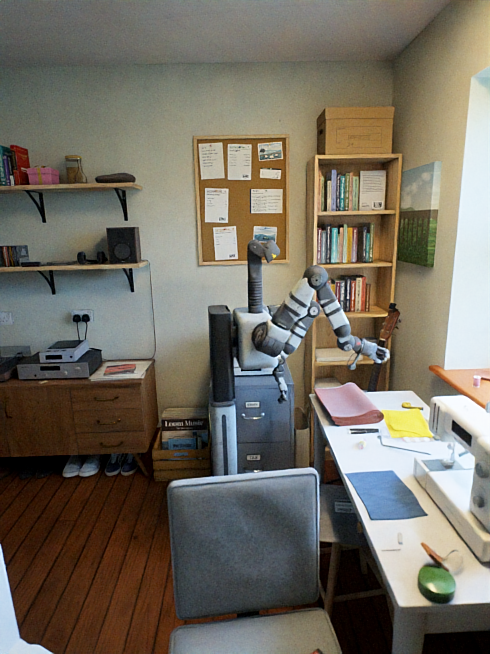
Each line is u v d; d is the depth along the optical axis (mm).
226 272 2807
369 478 1384
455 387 1830
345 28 2094
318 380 2892
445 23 1901
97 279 2797
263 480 1166
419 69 2183
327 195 2501
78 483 2660
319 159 2402
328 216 2698
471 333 1977
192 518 1145
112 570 1975
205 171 2637
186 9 1872
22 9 1828
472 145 1774
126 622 1711
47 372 2543
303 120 2591
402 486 1337
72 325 2868
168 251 2764
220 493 1149
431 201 2023
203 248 2753
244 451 2420
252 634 1159
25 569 1990
